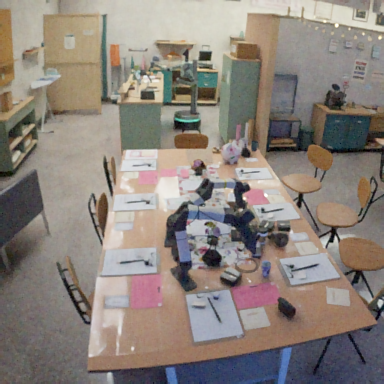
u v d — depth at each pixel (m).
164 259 1.898
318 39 5.631
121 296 1.579
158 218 2.262
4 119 3.465
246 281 1.842
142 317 1.490
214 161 3.247
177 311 1.568
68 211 3.363
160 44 7.375
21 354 1.763
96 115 6.391
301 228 2.401
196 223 2.266
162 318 1.511
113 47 6.842
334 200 4.464
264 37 4.904
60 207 3.398
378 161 6.005
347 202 4.459
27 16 4.543
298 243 2.230
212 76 7.620
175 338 1.420
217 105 8.069
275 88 5.751
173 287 1.711
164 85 7.319
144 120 4.420
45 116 5.902
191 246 2.022
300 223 2.459
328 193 4.625
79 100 6.226
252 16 5.539
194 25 7.463
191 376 1.724
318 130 5.991
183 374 1.725
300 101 6.014
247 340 1.480
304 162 5.512
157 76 5.957
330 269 2.021
